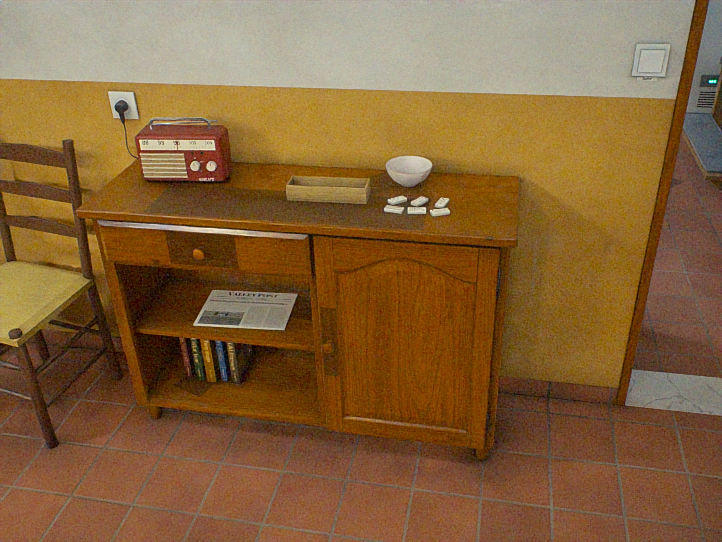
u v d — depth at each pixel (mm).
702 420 2341
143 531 2033
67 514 2094
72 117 2274
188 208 1938
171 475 2210
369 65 1999
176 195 2013
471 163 2085
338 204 1930
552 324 2309
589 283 2207
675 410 2385
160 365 2467
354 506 2086
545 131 1994
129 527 2047
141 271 2283
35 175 2417
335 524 2033
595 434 2302
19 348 2117
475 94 1981
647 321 2818
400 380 2060
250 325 2217
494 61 1926
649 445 2254
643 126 1934
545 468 2186
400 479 2167
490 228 1786
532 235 2163
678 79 1856
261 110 2133
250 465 2235
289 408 2294
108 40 2117
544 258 2194
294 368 2467
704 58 4508
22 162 2401
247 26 2012
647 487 2111
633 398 2441
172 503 2116
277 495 2130
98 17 2087
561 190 2072
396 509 2071
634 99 1903
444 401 2067
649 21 1800
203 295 2384
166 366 2499
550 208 2107
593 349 2326
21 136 2349
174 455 2282
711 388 2472
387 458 2242
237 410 2294
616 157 1991
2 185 2362
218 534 2016
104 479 2205
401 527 2017
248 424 2393
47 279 2365
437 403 2076
